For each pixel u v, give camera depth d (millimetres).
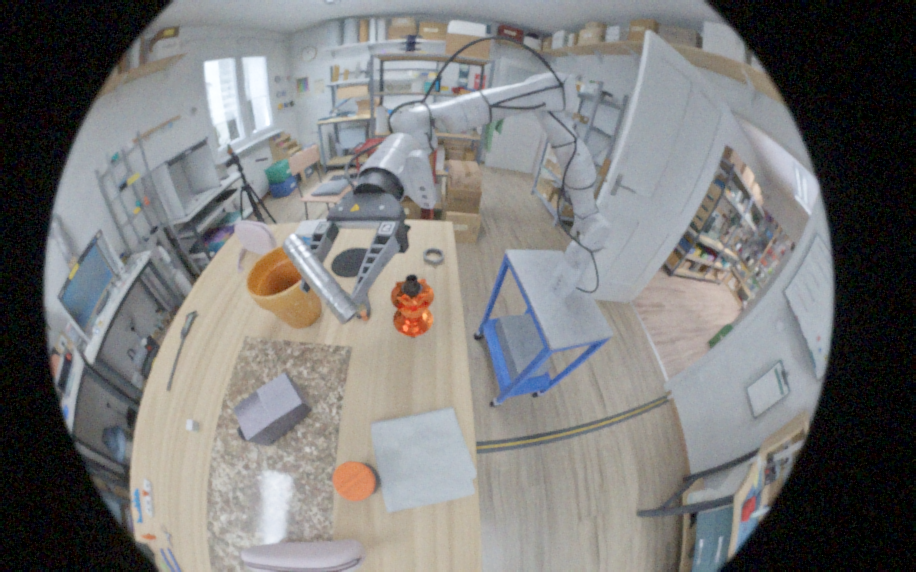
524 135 3324
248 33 947
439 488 257
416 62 2506
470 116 343
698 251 1896
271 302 310
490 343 1223
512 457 988
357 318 447
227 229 1641
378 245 239
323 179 3099
